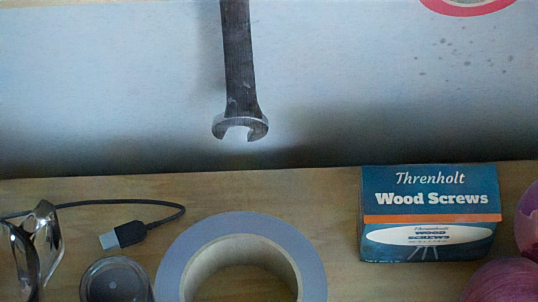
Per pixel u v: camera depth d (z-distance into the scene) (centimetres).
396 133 81.5
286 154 83.8
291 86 75.2
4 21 67.0
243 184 80.7
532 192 73.7
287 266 73.8
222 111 77.8
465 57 72.6
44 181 81.0
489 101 77.8
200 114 78.1
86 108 76.7
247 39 63.3
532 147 84.2
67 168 84.6
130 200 79.8
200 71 73.1
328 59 72.3
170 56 71.4
